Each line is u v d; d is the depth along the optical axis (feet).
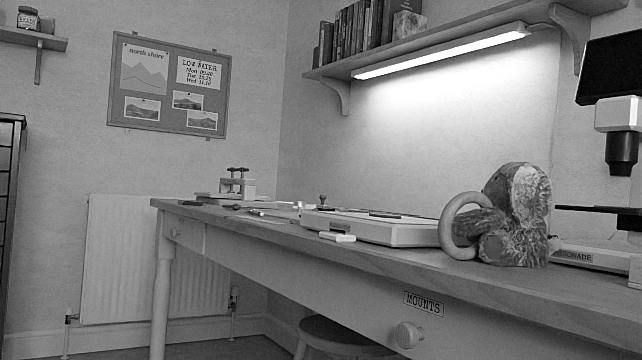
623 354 1.395
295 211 5.548
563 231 4.261
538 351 1.650
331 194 7.516
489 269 1.974
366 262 2.307
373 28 5.844
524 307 1.576
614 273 2.137
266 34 9.028
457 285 1.821
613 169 2.385
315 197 7.923
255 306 9.033
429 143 5.756
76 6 7.405
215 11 8.518
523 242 2.115
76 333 7.469
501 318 1.783
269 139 9.105
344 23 6.453
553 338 1.607
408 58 5.584
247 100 8.861
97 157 7.596
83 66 7.469
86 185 7.525
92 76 7.536
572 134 4.254
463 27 4.646
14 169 5.735
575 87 4.262
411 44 5.277
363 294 2.500
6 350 7.001
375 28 5.820
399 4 5.761
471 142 5.212
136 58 7.822
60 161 7.337
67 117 7.372
